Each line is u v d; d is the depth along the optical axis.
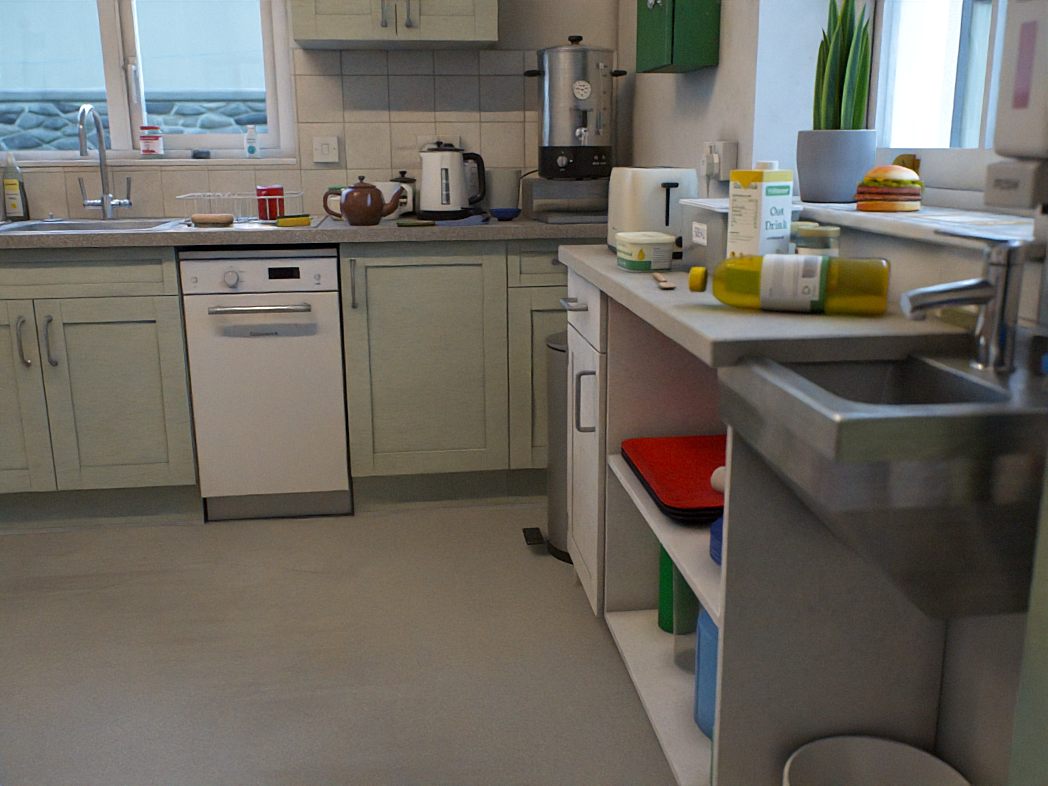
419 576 2.717
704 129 2.486
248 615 2.498
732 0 2.247
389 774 1.861
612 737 1.973
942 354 1.287
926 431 1.004
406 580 2.692
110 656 2.301
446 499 3.189
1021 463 1.029
